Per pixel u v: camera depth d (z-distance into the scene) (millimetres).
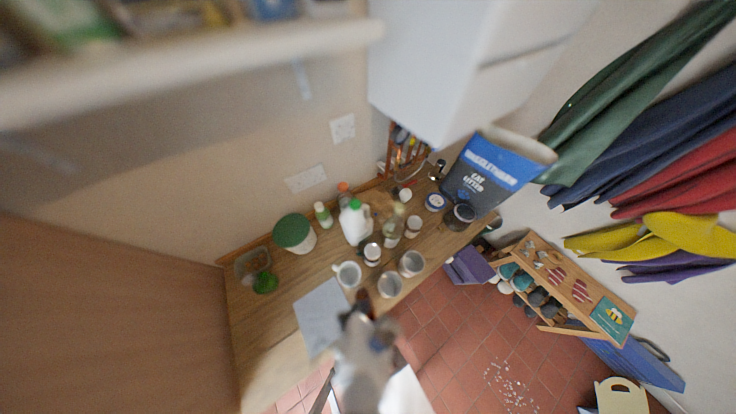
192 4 173
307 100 397
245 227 580
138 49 152
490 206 615
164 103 269
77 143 243
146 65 129
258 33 172
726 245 498
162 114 277
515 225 1219
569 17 265
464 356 1060
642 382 864
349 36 196
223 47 147
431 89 292
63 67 127
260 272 607
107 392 251
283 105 376
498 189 554
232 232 562
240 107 333
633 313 813
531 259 998
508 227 1276
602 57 600
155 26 169
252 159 424
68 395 217
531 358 1040
